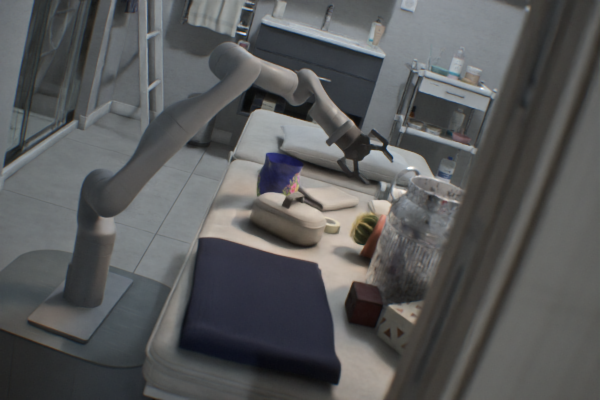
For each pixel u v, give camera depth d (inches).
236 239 60.55
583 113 14.16
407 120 160.24
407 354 21.16
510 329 15.70
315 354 43.91
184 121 64.70
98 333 64.65
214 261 53.21
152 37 172.21
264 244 60.96
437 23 168.43
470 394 16.25
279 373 43.37
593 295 15.37
